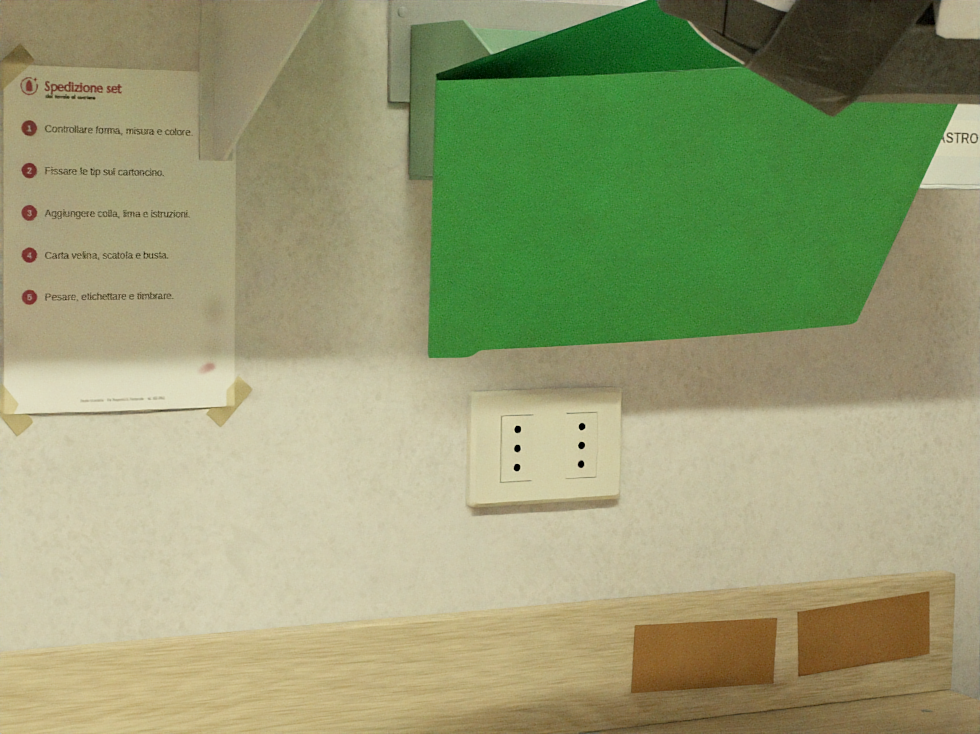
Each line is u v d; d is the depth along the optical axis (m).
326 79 1.421
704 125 0.990
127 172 1.364
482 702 1.495
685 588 1.585
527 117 0.970
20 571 1.357
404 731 1.470
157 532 1.396
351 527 1.458
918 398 1.668
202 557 1.411
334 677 1.442
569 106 0.964
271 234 1.413
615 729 1.548
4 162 1.328
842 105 0.546
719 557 1.596
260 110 1.402
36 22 1.331
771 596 1.599
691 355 1.570
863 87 0.532
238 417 1.414
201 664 1.398
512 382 1.504
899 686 1.661
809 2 0.519
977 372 1.692
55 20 1.336
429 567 1.488
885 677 1.654
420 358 1.470
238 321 1.408
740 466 1.598
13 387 1.343
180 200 1.382
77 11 1.342
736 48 0.559
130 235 1.369
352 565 1.461
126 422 1.380
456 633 1.481
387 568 1.473
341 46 1.424
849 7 0.516
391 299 1.457
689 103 0.970
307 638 1.431
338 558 1.456
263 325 1.416
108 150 1.357
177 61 1.374
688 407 1.572
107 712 1.372
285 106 1.410
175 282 1.385
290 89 1.410
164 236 1.379
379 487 1.465
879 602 1.644
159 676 1.386
